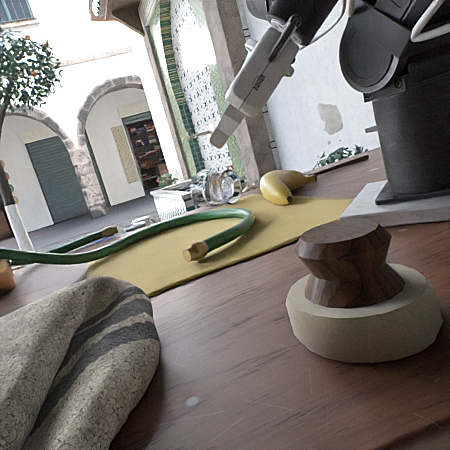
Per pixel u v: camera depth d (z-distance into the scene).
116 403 0.158
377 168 0.571
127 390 0.166
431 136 0.305
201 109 3.914
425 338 0.157
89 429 0.144
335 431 0.132
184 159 4.631
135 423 0.165
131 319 0.214
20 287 0.493
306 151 2.465
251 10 0.470
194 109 4.117
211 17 2.728
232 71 2.673
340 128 2.099
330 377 0.158
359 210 0.333
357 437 0.128
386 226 0.312
